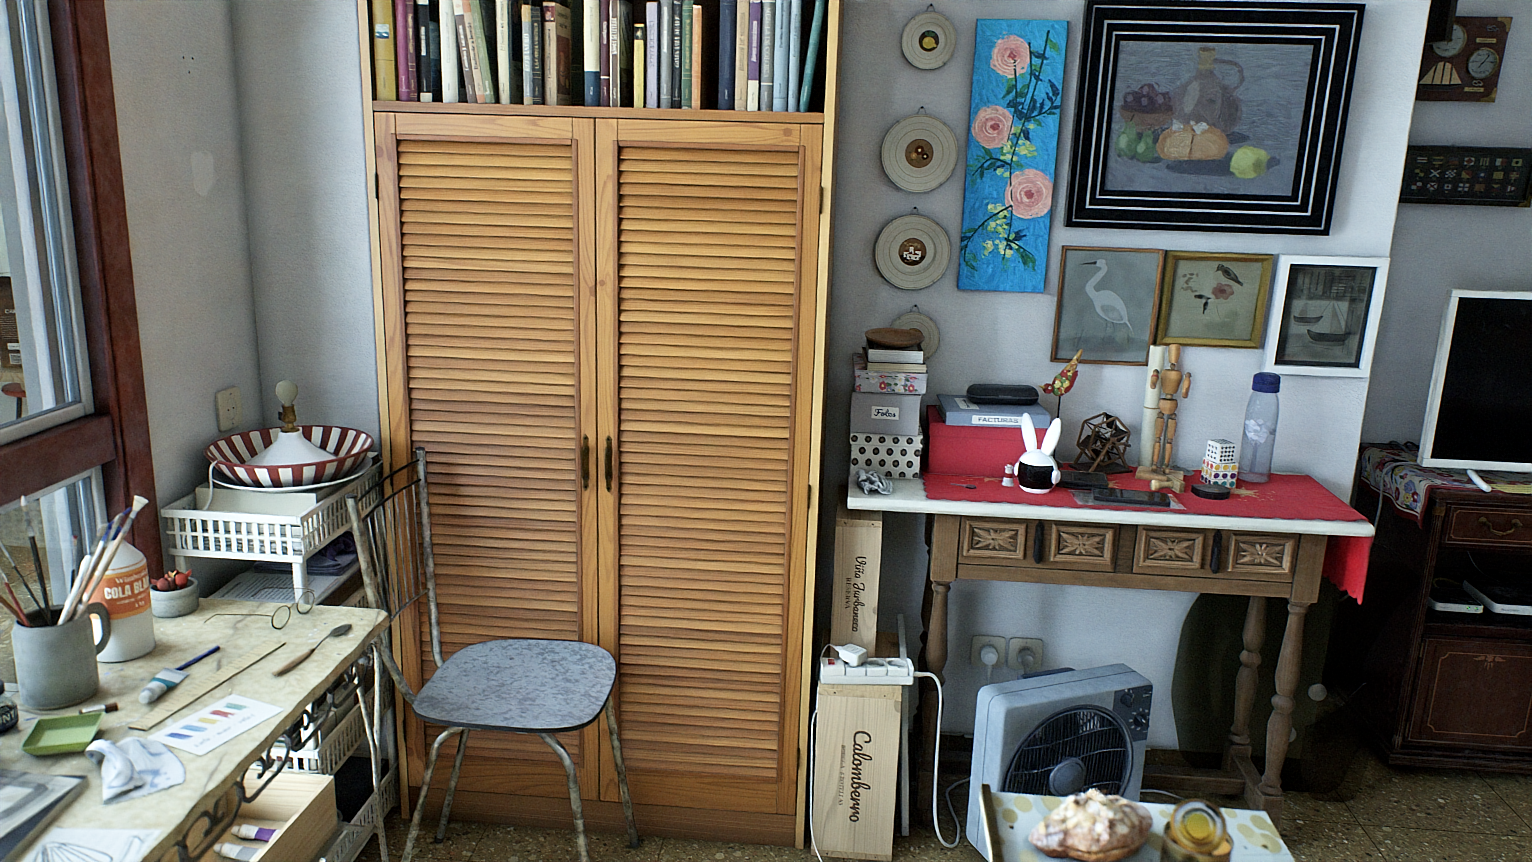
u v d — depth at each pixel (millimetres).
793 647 2431
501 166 2243
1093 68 2476
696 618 2436
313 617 2049
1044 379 2688
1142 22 2447
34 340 2037
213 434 2312
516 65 2261
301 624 2019
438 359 2356
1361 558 2403
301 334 2453
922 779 2594
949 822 2662
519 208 2263
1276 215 2526
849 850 2514
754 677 2461
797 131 2176
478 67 2208
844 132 2593
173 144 2131
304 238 2402
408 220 2284
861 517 2473
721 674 2467
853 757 2458
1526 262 3043
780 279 2248
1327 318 2588
